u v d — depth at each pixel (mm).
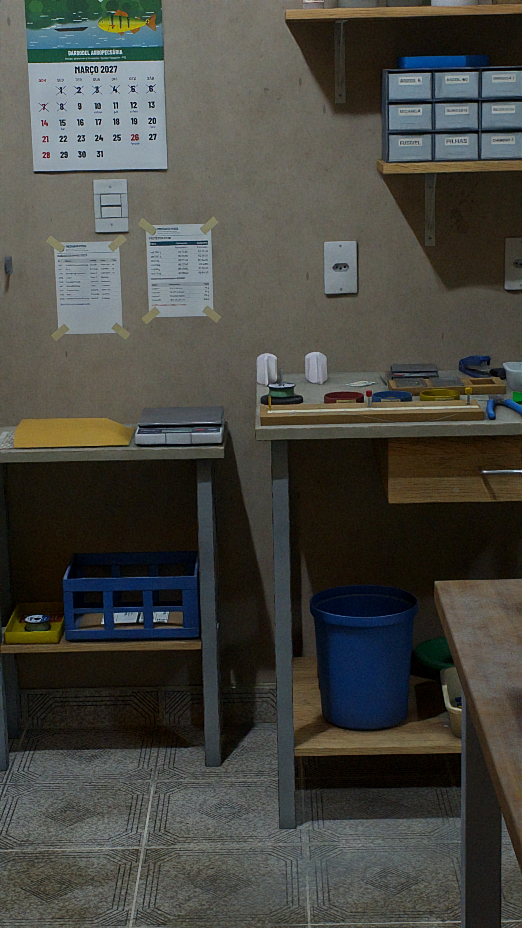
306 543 4011
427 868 3346
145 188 3823
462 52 3754
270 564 4023
